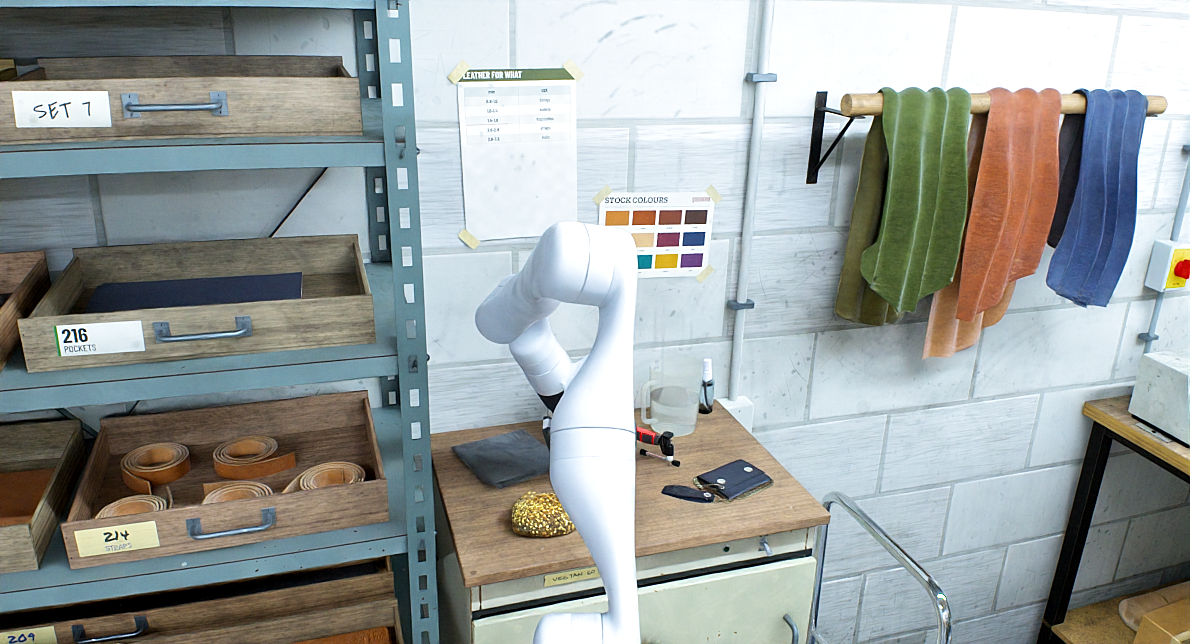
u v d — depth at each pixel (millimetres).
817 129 1759
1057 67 1901
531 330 1327
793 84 1715
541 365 1338
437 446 1672
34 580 1152
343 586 1536
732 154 1724
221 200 1459
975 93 1695
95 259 1357
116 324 1104
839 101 1759
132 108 996
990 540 2355
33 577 1157
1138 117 1812
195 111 1047
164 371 1110
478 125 1546
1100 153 1803
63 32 1305
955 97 1665
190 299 1308
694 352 1854
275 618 1436
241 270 1433
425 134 1526
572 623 871
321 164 1072
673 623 1478
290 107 1080
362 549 1270
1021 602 2490
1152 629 2218
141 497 1294
